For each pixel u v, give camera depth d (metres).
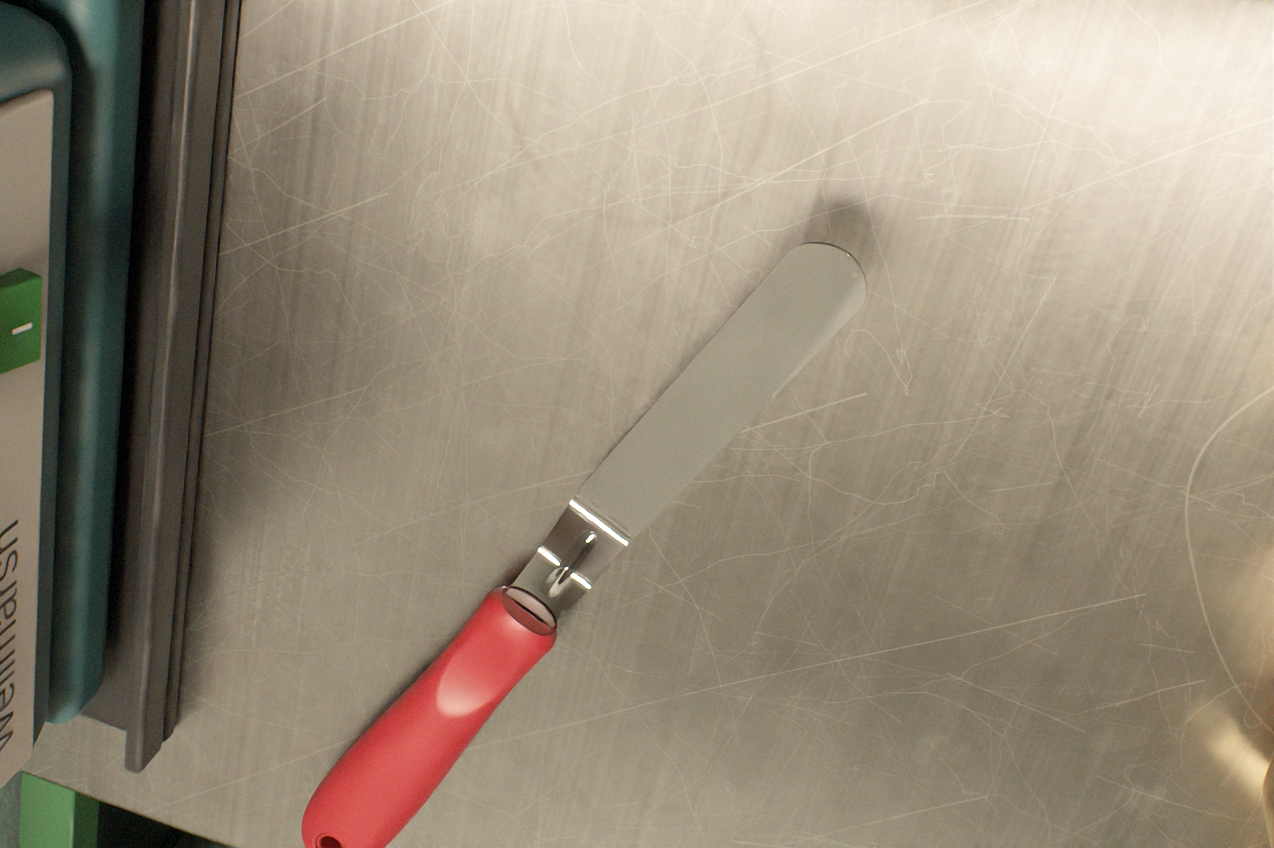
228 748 0.467
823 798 0.419
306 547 0.427
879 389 0.364
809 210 0.350
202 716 0.464
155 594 0.421
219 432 0.418
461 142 0.364
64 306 0.367
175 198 0.365
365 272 0.386
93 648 0.426
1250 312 0.335
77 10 0.333
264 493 0.423
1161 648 0.374
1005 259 0.343
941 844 0.415
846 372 0.364
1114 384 0.349
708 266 0.362
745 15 0.335
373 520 0.417
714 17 0.337
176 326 0.382
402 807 0.435
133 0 0.343
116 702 0.459
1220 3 0.310
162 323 0.381
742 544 0.391
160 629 0.431
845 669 0.400
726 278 0.362
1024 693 0.389
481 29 0.351
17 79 0.312
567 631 0.417
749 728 0.415
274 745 0.461
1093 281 0.341
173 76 0.352
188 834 1.019
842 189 0.346
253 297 0.397
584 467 0.394
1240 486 0.352
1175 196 0.328
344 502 0.417
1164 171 0.327
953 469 0.368
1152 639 0.374
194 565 0.440
